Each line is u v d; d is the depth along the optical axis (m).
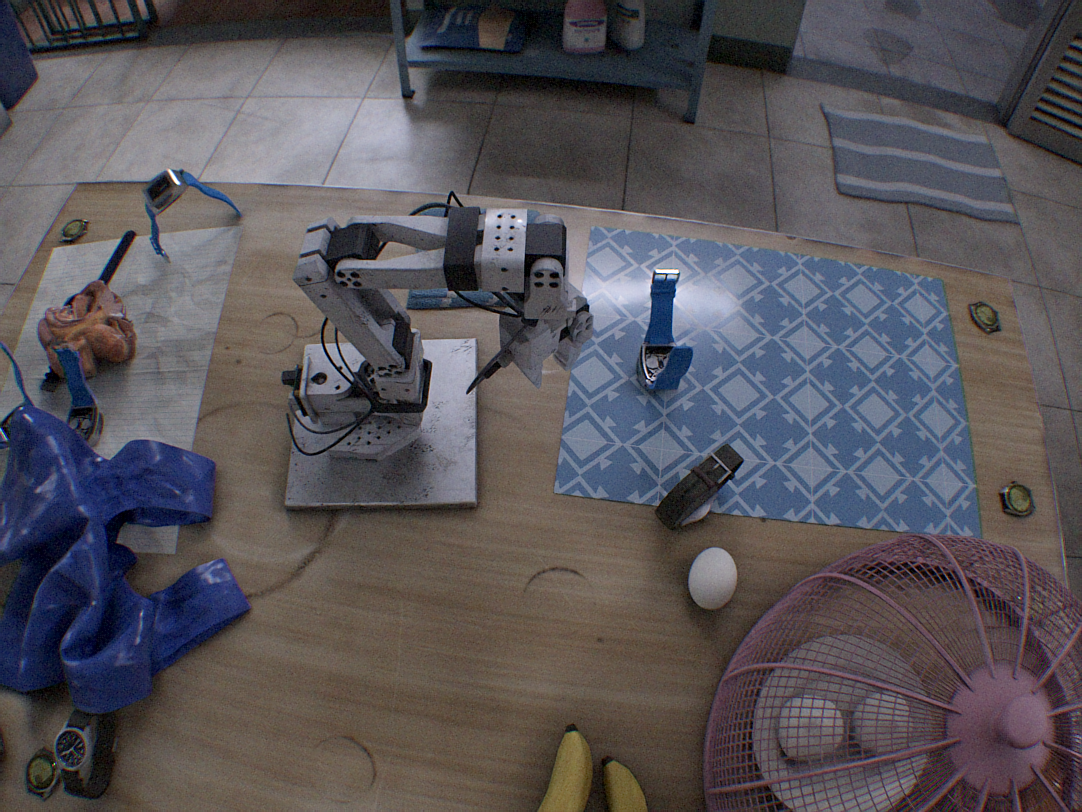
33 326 0.809
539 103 2.139
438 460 0.714
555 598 0.662
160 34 2.427
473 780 0.580
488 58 2.034
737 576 0.673
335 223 0.535
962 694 0.455
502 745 0.596
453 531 0.693
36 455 0.603
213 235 0.877
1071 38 1.802
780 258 0.863
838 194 1.977
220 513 0.695
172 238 0.876
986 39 2.519
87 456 0.703
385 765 0.584
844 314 0.824
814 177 2.007
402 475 0.705
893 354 0.797
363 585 0.664
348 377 0.672
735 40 2.184
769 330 0.810
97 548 0.585
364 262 0.509
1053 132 2.087
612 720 0.608
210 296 0.828
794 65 2.283
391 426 0.714
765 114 2.143
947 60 2.396
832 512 0.703
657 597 0.663
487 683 0.623
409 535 0.690
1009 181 2.059
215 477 0.714
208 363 0.781
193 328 0.805
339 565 0.673
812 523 0.699
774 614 0.600
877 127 2.131
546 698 0.617
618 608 0.658
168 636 0.628
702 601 0.632
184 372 0.775
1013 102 2.135
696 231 0.882
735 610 0.657
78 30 2.465
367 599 0.658
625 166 2.003
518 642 0.642
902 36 2.456
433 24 2.094
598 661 0.634
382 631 0.644
